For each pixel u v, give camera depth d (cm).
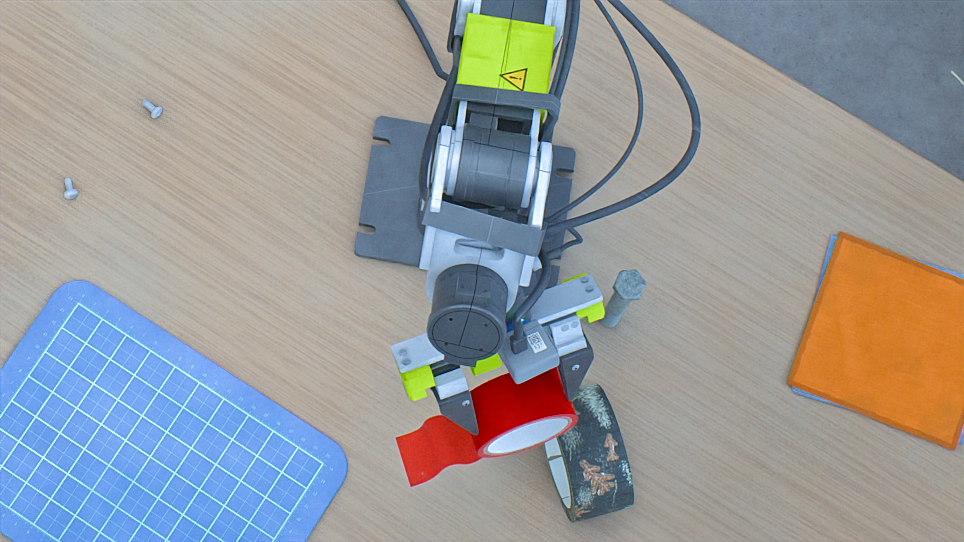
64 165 239.0
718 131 240.5
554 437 213.5
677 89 241.7
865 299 235.5
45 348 233.5
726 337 234.6
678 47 243.0
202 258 236.4
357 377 233.2
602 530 229.2
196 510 229.2
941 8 334.2
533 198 193.9
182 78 241.7
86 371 232.9
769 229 237.7
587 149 239.9
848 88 330.8
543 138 196.6
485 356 193.8
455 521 229.3
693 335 234.6
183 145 239.7
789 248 237.2
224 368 233.4
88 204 237.9
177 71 241.9
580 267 236.5
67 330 234.0
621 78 242.0
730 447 231.5
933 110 330.0
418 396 203.6
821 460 231.3
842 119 241.0
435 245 193.9
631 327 234.8
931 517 229.8
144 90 241.3
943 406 232.6
